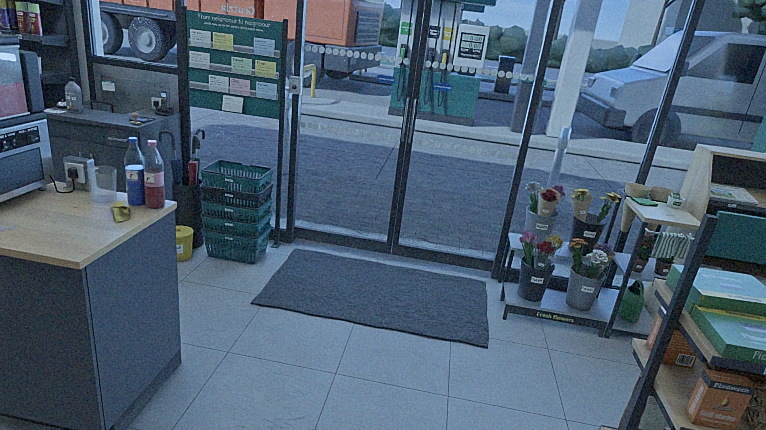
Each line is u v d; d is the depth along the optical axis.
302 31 3.425
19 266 1.759
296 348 2.812
